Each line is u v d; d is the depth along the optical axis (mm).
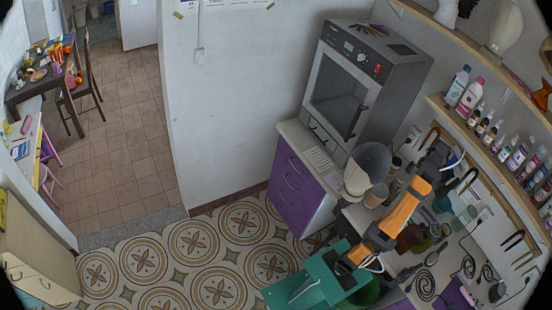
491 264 1004
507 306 866
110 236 1619
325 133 1366
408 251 1055
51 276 908
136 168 2074
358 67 1047
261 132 1632
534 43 612
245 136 1578
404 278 939
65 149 2035
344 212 1189
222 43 1061
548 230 603
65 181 1814
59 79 1634
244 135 1567
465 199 1158
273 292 1575
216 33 1011
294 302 1414
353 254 874
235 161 1698
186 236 1765
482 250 1074
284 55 1292
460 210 1198
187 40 963
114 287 1371
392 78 965
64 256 1208
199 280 1562
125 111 2512
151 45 3527
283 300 1544
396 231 655
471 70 964
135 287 1418
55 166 1882
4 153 767
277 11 1080
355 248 888
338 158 1329
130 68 3058
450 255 1047
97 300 1263
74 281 1181
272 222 1960
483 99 950
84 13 3813
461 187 1172
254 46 1160
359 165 936
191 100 1186
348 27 1086
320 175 1298
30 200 960
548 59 550
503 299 904
